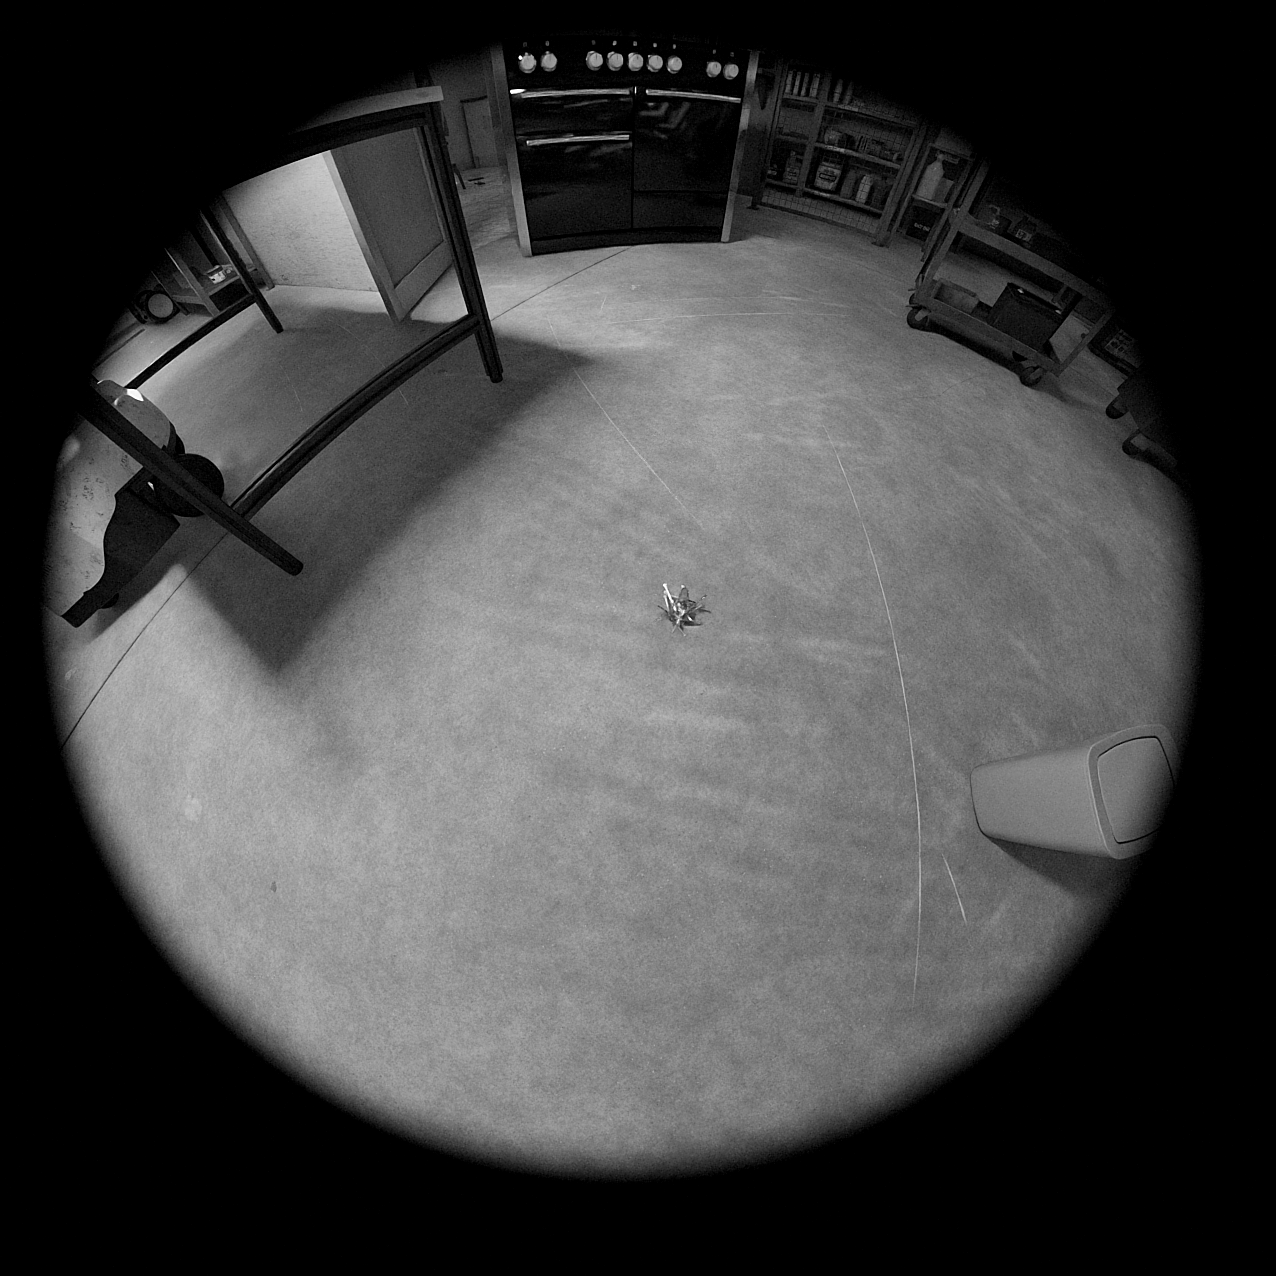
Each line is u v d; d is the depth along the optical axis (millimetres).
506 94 921
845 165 2353
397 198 1049
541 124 1056
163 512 702
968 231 910
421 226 1250
